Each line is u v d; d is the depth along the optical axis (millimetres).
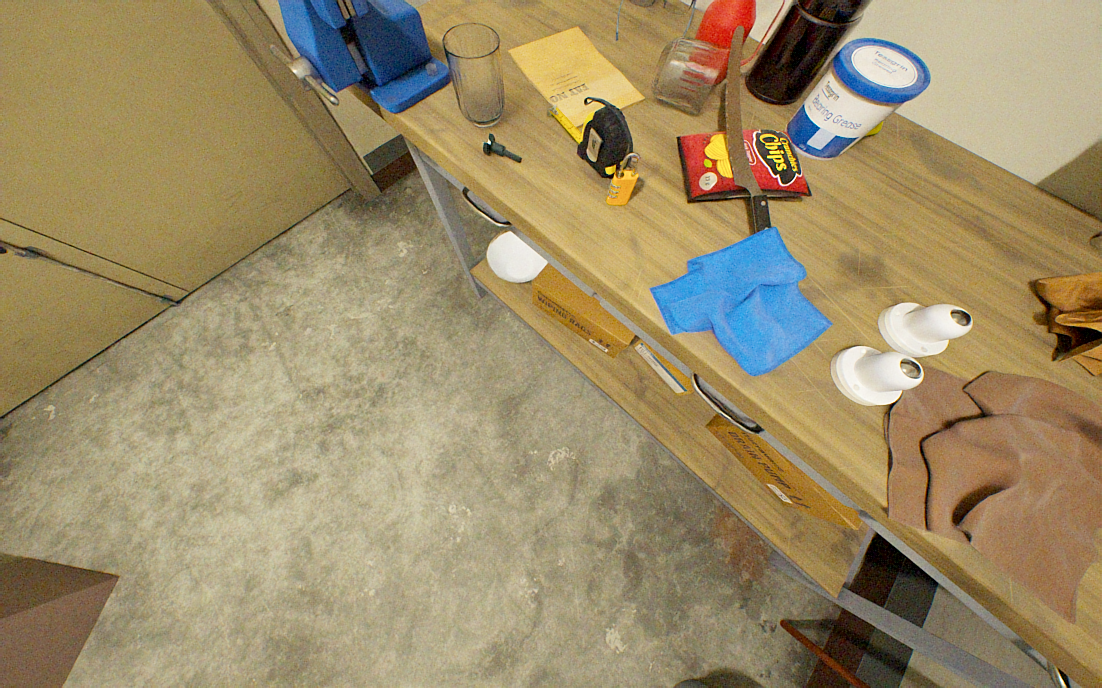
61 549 966
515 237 1048
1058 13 332
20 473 1032
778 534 826
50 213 863
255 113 1038
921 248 375
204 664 886
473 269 1067
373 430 1113
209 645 901
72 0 689
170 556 969
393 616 937
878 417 305
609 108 334
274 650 902
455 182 572
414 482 1060
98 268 1008
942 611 805
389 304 1279
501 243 1040
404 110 424
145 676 874
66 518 994
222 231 1194
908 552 394
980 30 369
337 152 1200
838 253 369
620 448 1119
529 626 939
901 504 278
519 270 1063
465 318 1269
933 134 444
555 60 463
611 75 454
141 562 961
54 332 1033
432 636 924
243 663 890
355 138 1225
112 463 1051
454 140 410
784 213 387
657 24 512
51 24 690
